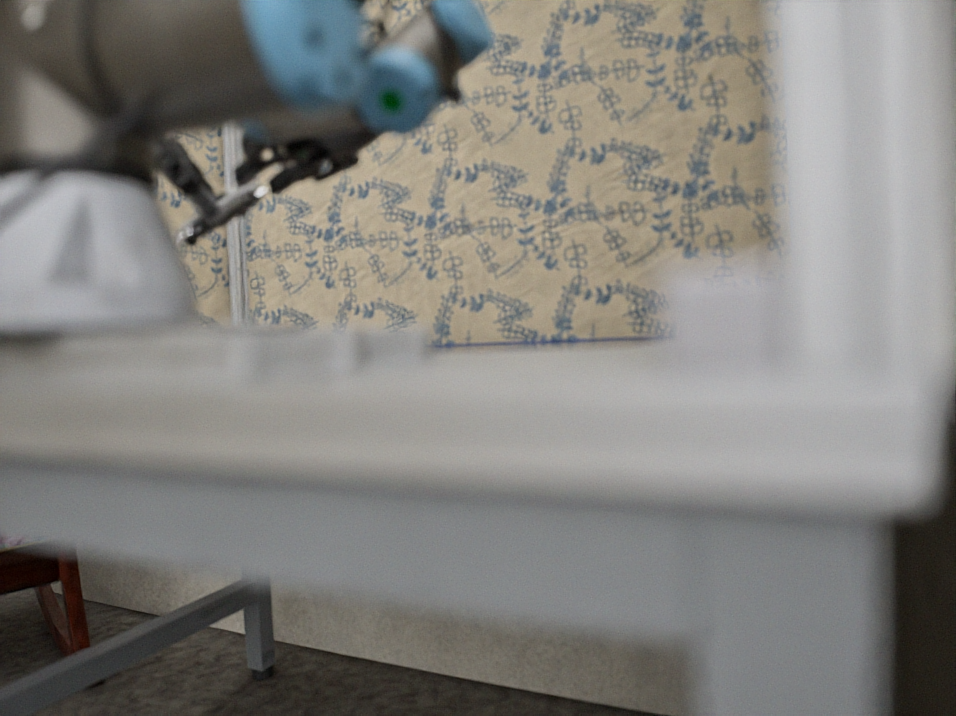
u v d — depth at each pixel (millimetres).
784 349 163
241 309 1492
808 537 170
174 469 263
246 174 709
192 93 339
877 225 152
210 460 241
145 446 255
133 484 273
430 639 1498
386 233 1356
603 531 192
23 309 335
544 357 385
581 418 182
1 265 338
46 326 287
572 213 1196
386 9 462
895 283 151
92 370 283
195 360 259
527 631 1397
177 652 1640
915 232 148
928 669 546
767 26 1048
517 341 1251
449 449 200
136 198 379
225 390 235
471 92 1264
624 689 1315
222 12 311
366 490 225
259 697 1415
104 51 334
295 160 741
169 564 267
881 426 152
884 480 153
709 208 1100
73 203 353
